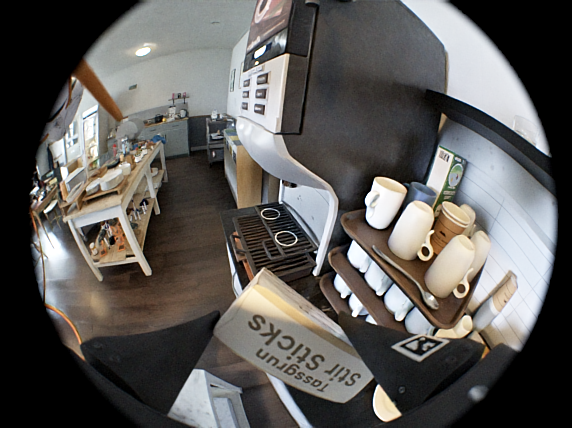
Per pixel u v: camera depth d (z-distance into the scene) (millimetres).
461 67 248
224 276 1491
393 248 326
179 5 600
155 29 923
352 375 92
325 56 207
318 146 294
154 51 1820
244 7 1118
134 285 1173
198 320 91
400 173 436
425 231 279
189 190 2589
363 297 358
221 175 3108
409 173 457
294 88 223
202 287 1359
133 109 2803
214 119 2795
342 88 249
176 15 808
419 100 326
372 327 85
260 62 265
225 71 3454
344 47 204
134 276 1246
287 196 634
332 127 284
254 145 304
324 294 461
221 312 1215
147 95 2824
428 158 469
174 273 1405
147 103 2950
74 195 607
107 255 1063
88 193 730
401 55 238
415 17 162
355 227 383
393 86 279
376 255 319
